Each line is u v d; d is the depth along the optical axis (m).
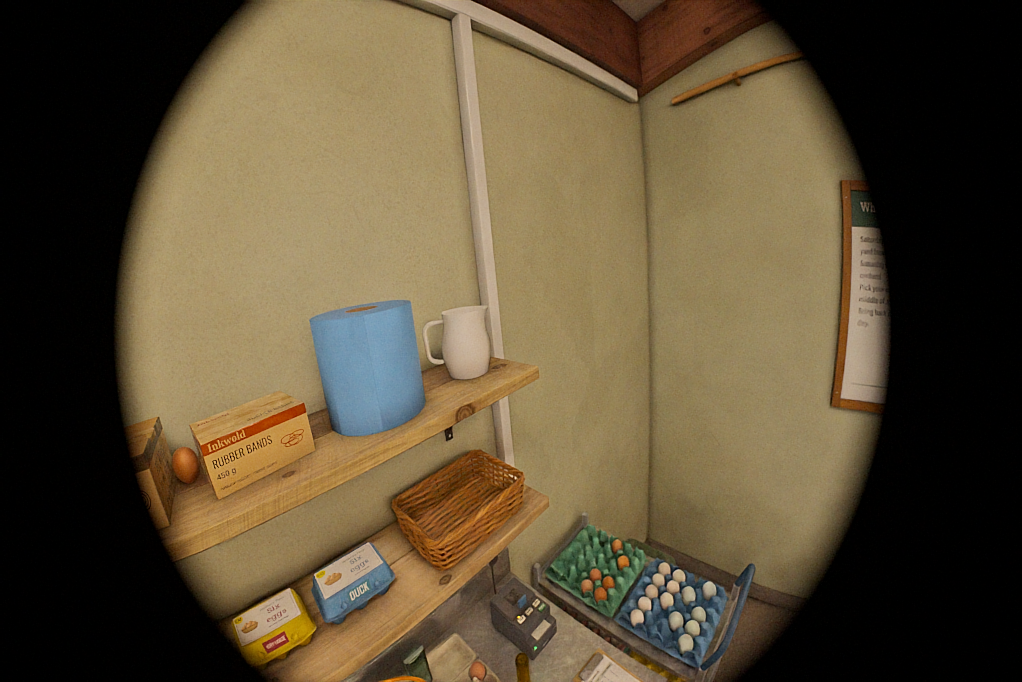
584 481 1.554
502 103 1.044
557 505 1.411
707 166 1.568
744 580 1.001
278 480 0.479
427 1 0.793
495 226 1.060
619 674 0.808
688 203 1.672
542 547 1.359
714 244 1.623
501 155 1.057
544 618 0.935
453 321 0.773
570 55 1.215
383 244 0.810
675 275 1.796
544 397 1.295
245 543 0.626
